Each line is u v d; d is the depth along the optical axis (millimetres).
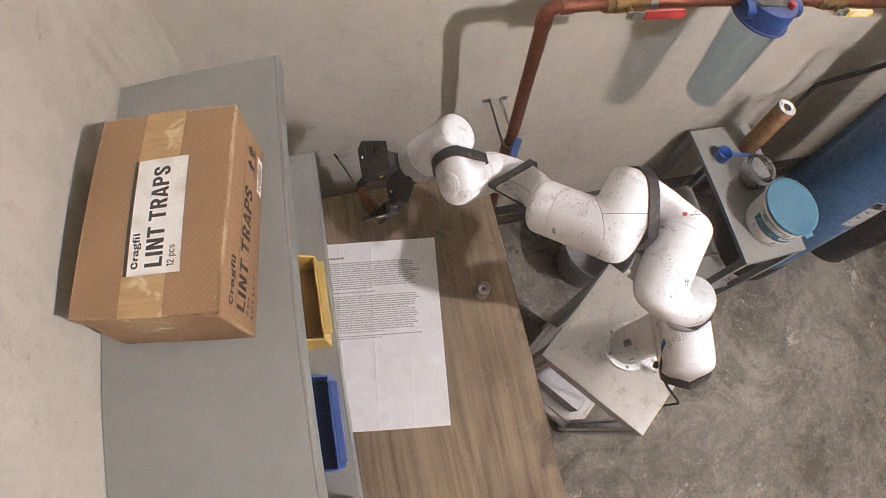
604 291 1244
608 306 1230
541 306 1980
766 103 1533
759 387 1856
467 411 993
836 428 1781
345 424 747
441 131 790
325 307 755
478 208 1165
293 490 469
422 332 1053
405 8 928
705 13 1071
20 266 403
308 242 859
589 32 1084
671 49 1188
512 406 998
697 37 1154
